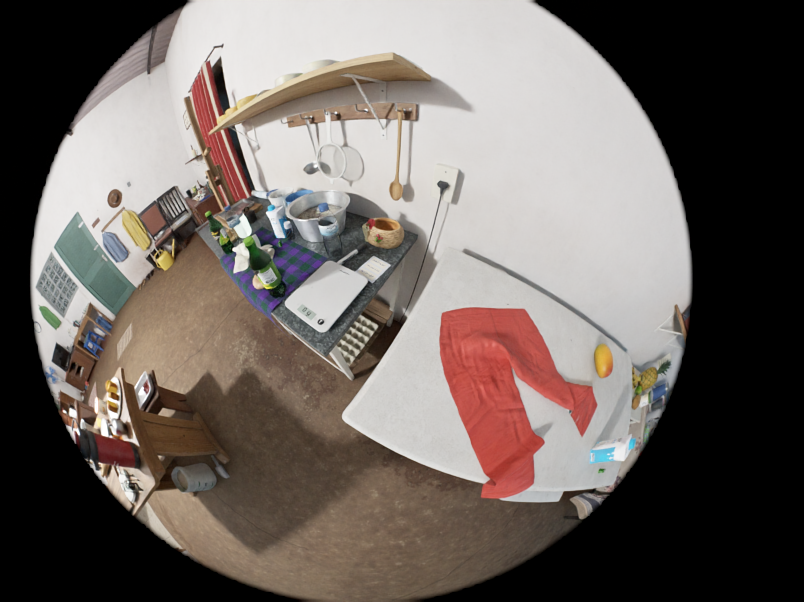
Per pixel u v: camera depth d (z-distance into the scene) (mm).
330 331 476
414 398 298
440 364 337
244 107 397
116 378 277
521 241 471
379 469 715
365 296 543
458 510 397
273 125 693
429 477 635
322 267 602
